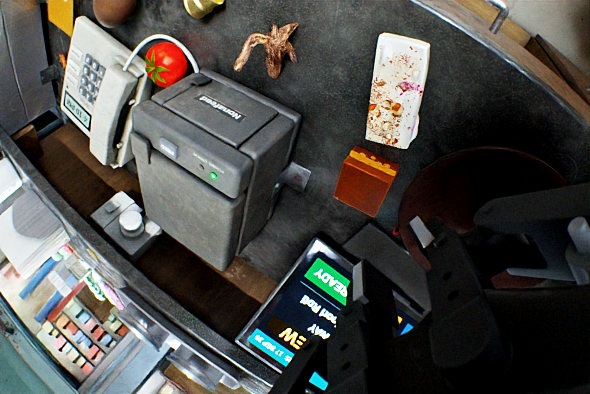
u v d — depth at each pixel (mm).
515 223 74
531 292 52
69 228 473
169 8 349
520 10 757
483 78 229
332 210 421
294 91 340
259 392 466
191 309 544
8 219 465
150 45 405
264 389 426
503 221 79
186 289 564
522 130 234
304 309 377
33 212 482
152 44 402
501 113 237
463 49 225
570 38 702
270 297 379
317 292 384
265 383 395
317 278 388
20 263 426
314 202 429
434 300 69
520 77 210
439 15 219
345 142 347
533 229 68
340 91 312
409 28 239
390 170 319
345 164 321
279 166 370
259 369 404
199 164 293
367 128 305
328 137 354
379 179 309
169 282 563
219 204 309
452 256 78
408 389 57
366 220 400
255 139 303
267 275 622
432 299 70
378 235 396
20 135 548
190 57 376
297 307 377
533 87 208
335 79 307
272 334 366
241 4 302
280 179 398
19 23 447
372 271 145
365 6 246
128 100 427
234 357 406
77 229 449
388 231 392
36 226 468
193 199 330
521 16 767
